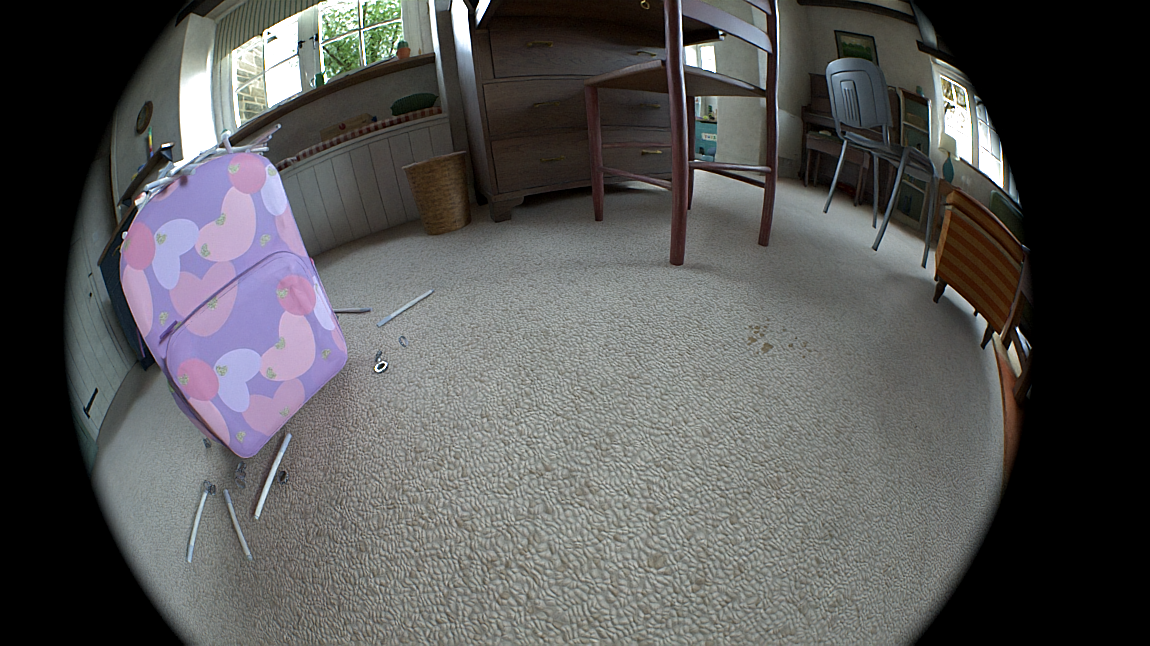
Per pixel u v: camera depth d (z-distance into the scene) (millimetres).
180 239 156
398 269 776
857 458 204
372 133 957
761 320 440
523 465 294
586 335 460
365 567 192
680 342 423
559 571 200
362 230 1182
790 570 145
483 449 313
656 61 412
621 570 194
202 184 166
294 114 980
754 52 1300
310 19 654
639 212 973
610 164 1038
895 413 220
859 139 636
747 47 1322
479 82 727
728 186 1401
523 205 1183
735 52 1453
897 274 527
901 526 102
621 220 907
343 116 1139
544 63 748
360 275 792
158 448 216
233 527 176
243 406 256
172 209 131
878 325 371
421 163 815
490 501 261
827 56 1190
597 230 842
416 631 146
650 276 592
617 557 205
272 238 298
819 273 556
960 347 218
